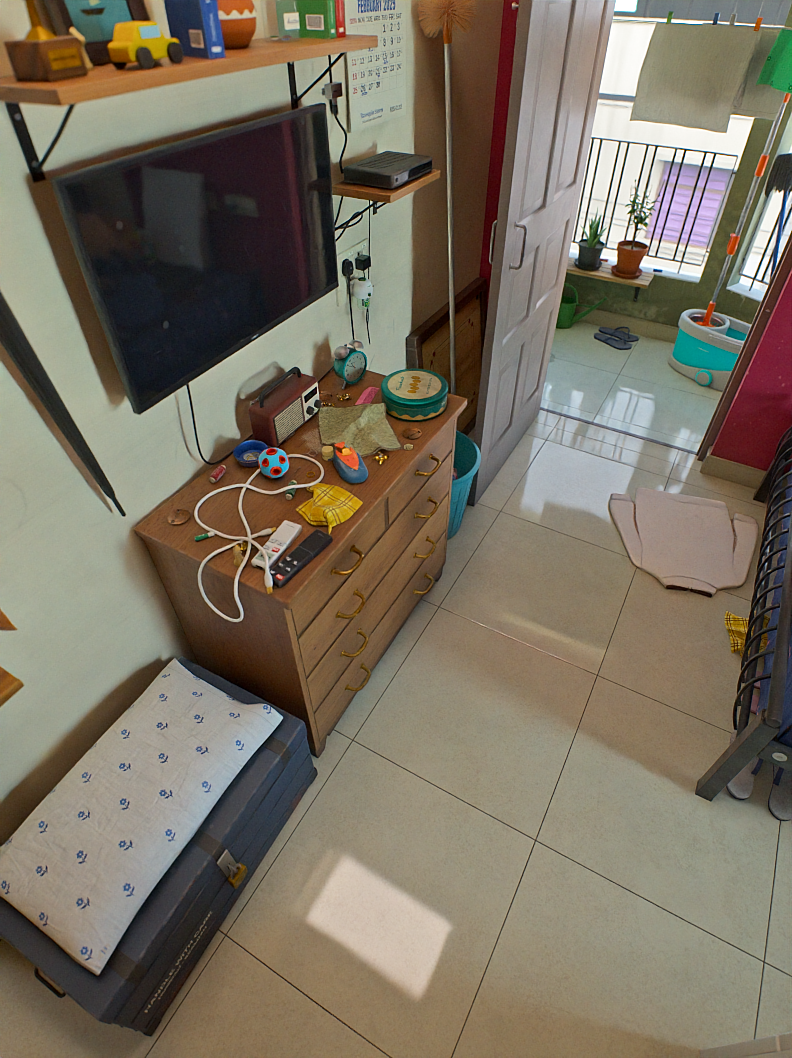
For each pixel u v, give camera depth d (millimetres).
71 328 1062
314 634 1419
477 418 2262
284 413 1525
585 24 1760
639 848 1588
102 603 1364
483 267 2665
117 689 1511
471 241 2489
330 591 1414
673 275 3445
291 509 1394
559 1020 1324
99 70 845
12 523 1093
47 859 1174
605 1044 1291
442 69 1829
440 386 1661
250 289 1322
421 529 1856
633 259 3324
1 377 981
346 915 1481
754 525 2460
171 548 1311
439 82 1840
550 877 1540
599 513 2547
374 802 1684
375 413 1648
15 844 1201
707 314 3216
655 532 2429
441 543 2109
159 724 1377
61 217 974
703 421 3045
